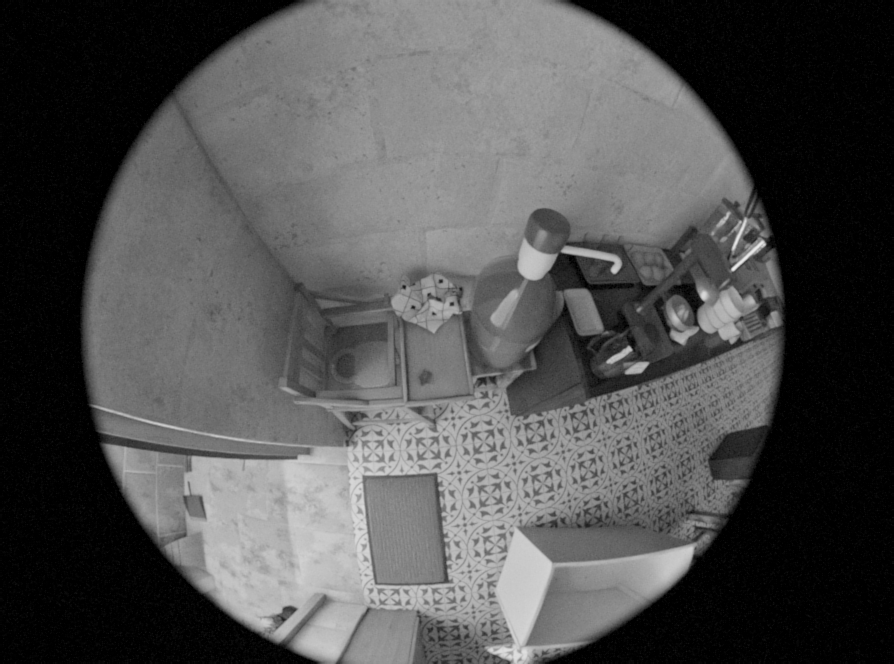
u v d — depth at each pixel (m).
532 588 0.628
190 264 0.406
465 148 0.545
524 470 1.277
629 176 0.579
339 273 0.951
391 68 0.340
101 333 0.178
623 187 0.623
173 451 0.484
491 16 0.237
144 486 0.764
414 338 0.860
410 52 0.312
